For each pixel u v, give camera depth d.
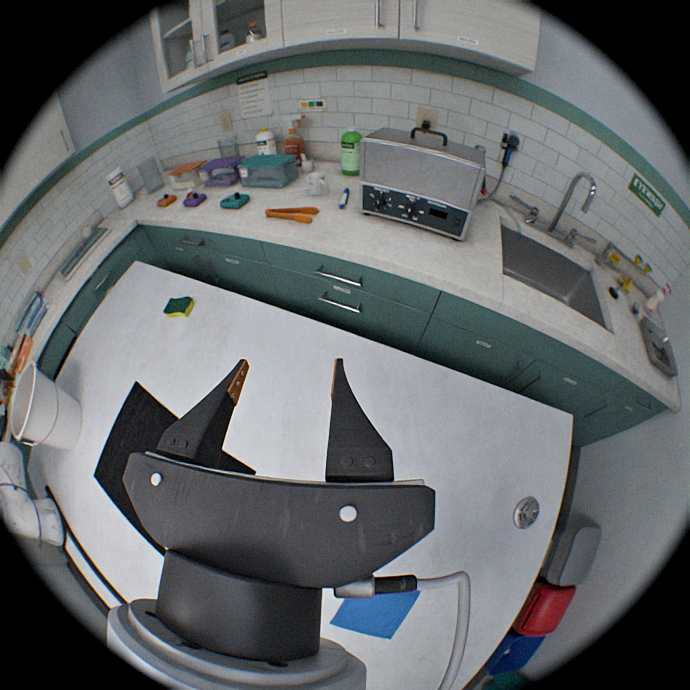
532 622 0.359
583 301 0.743
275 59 0.559
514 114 0.496
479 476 0.491
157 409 0.570
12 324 0.488
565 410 0.823
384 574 0.387
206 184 0.930
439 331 0.811
